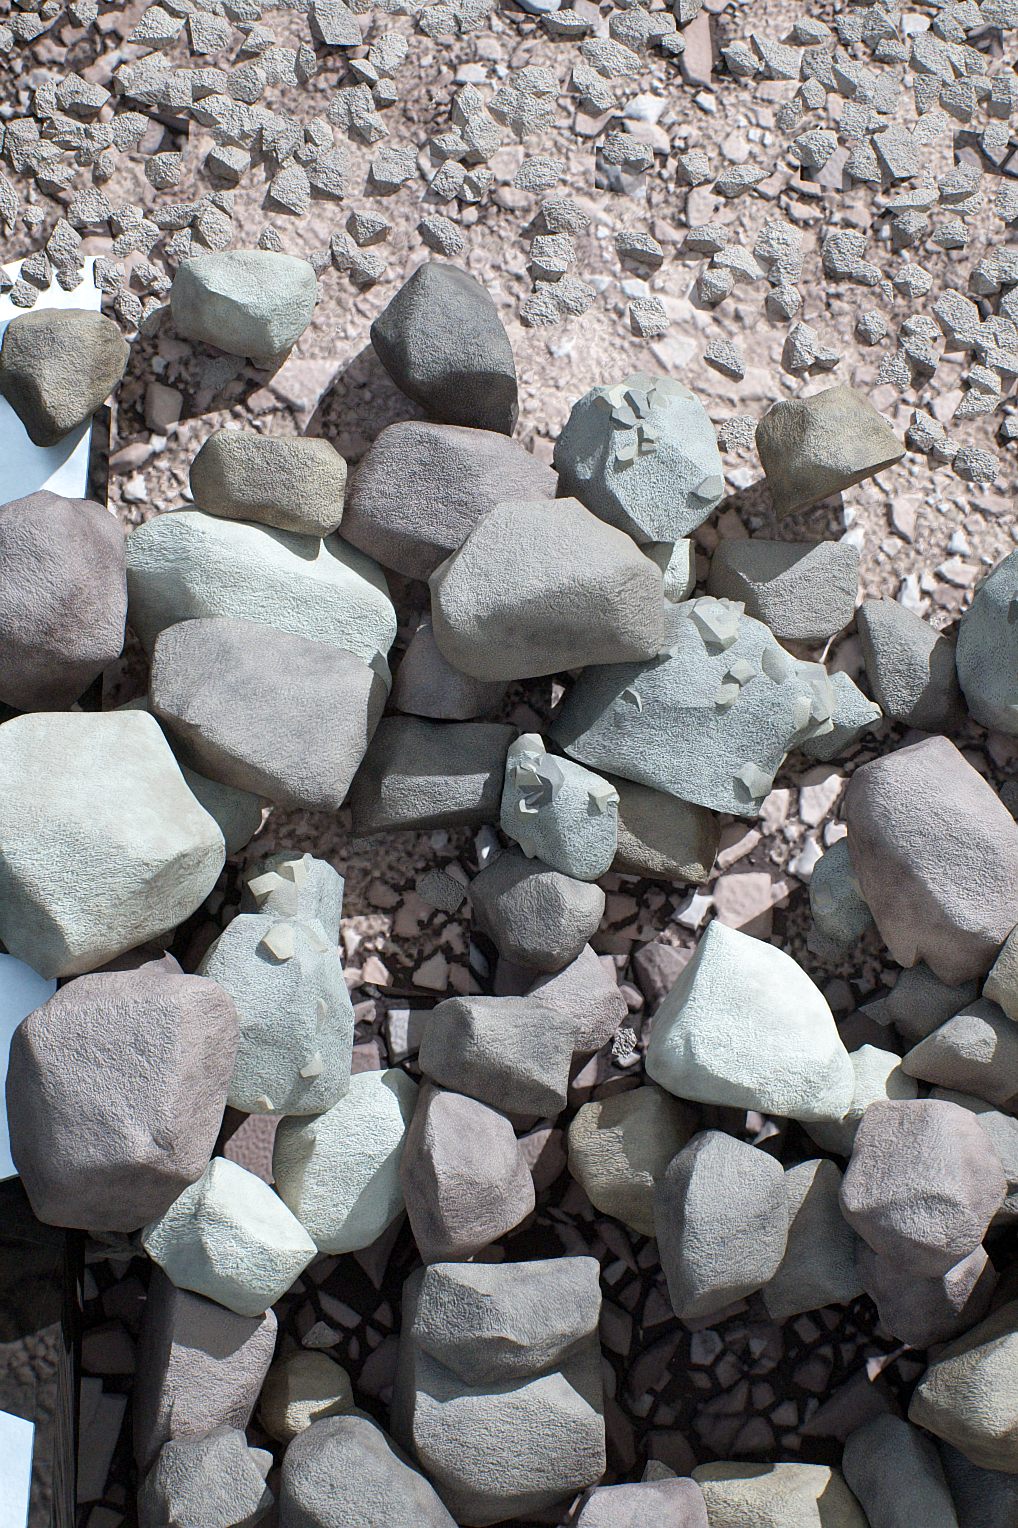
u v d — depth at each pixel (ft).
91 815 2.847
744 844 3.079
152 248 3.186
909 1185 2.807
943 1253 2.812
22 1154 2.883
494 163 3.198
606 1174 2.938
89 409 3.074
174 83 3.206
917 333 3.152
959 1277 2.867
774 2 3.250
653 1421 3.004
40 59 3.221
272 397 3.150
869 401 3.082
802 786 3.084
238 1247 2.877
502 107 3.200
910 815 2.918
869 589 3.110
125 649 3.135
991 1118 2.932
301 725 2.953
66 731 2.896
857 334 3.163
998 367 3.146
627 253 3.176
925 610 3.110
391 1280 3.032
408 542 3.021
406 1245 3.038
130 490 3.145
